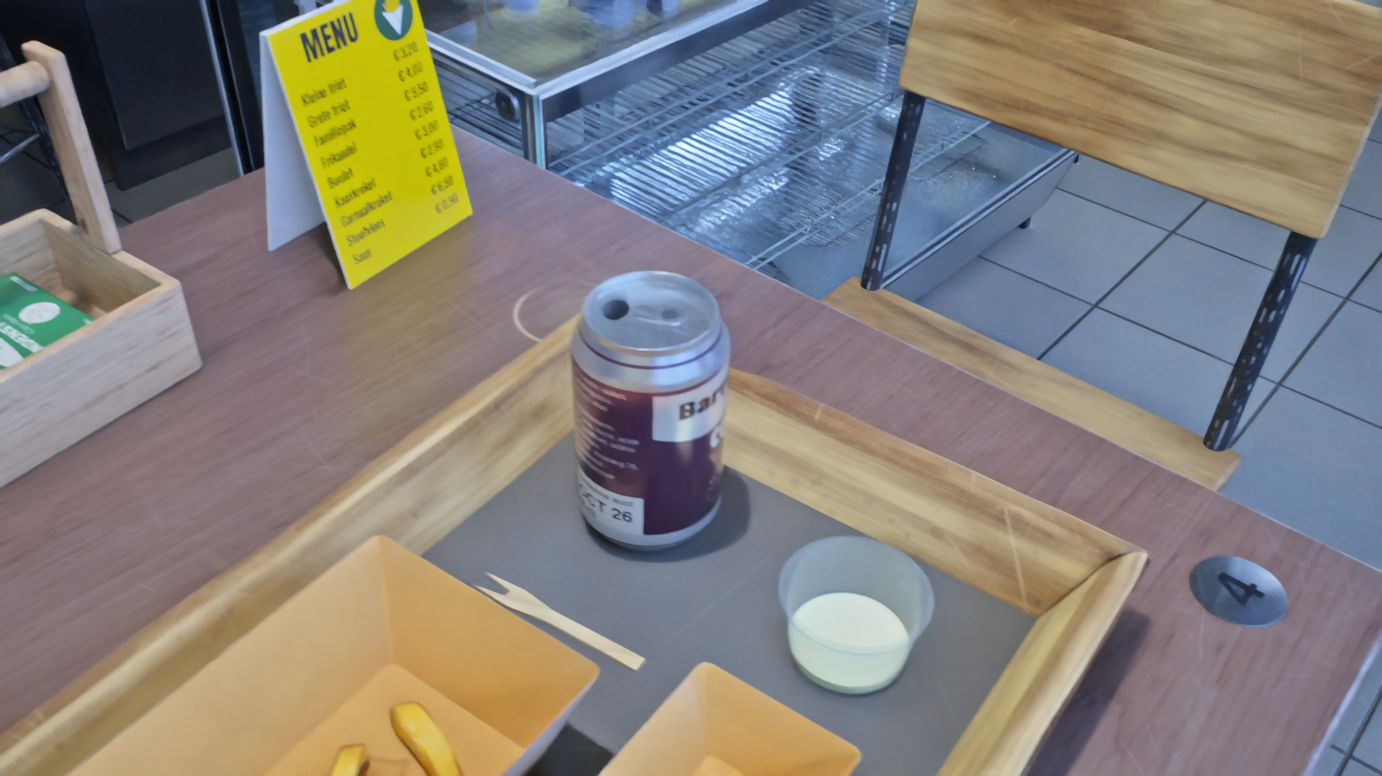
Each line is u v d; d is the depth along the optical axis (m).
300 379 0.672
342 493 0.543
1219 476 1.044
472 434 0.587
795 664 0.519
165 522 0.589
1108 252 2.175
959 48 1.089
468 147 0.872
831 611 0.538
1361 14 0.884
